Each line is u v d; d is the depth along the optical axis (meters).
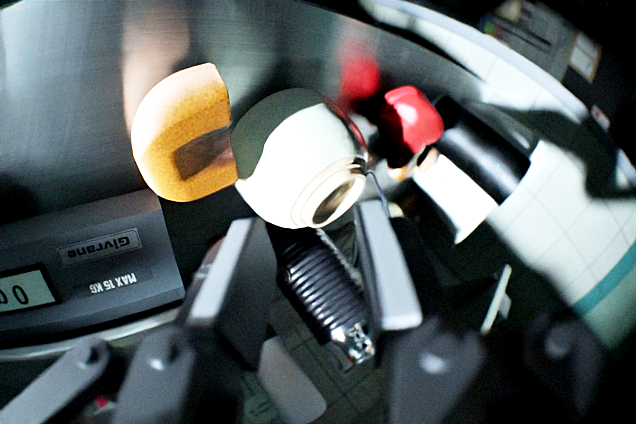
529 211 0.579
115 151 0.145
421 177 0.554
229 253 0.056
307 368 0.540
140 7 0.097
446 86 0.353
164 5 0.103
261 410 0.432
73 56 0.092
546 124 0.478
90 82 0.108
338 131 0.166
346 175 0.168
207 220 0.249
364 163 0.192
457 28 0.668
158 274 0.160
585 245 0.357
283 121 0.169
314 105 0.176
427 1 1.298
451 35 0.690
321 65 0.190
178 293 0.177
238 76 0.160
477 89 0.477
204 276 0.056
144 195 0.160
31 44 0.072
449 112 0.337
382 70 0.235
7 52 0.064
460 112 0.329
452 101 0.345
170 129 0.111
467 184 0.444
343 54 0.193
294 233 0.303
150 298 0.160
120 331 0.145
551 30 1.165
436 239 0.948
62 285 0.120
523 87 0.521
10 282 0.093
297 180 0.162
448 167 0.483
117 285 0.143
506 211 0.663
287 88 0.190
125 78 0.119
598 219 0.311
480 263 0.770
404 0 1.207
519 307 0.595
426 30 0.768
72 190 0.141
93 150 0.134
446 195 0.496
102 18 0.089
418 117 0.226
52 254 0.115
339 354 0.227
